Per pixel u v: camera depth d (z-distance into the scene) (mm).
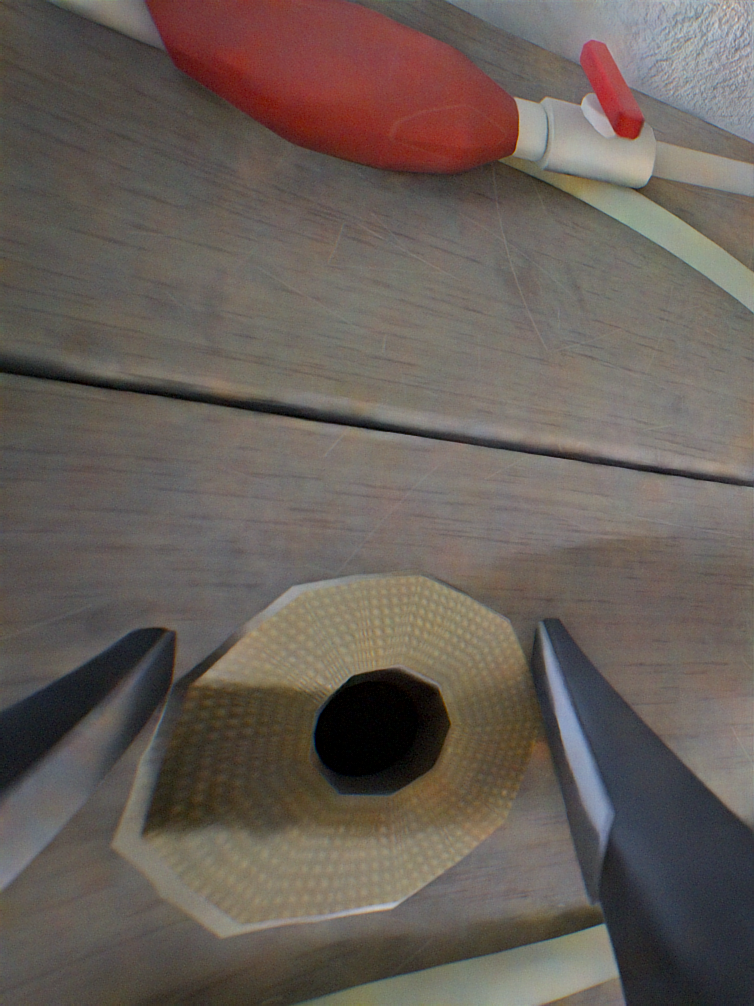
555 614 176
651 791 95
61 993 124
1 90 154
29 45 159
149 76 166
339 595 114
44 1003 123
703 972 70
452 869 148
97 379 147
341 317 169
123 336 147
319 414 165
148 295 151
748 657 201
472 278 191
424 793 110
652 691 183
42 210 149
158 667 108
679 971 71
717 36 235
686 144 249
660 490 202
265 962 132
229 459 149
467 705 117
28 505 134
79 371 145
